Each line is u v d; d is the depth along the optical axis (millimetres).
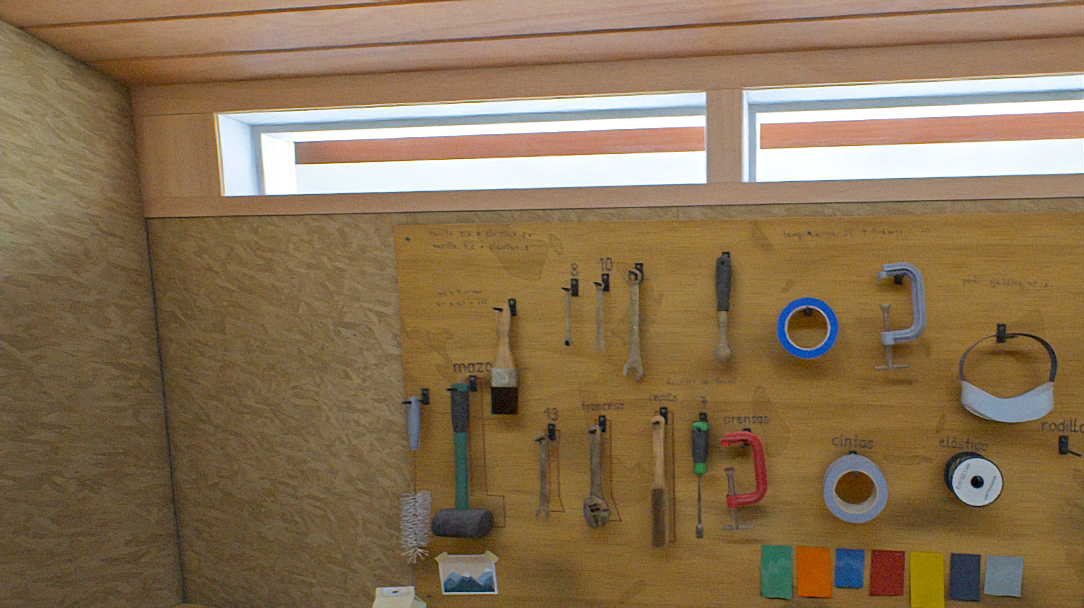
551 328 1016
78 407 1012
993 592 967
